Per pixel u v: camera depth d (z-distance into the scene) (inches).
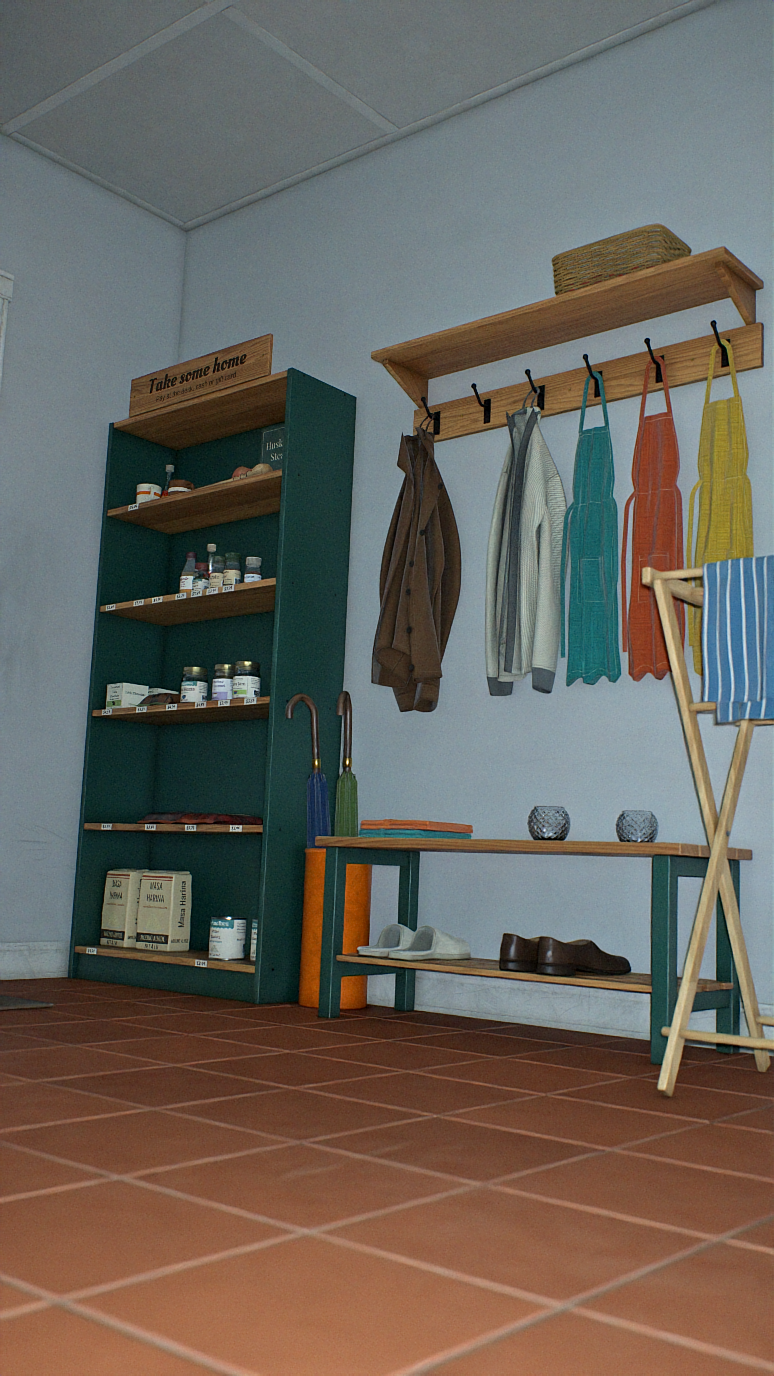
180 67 144.00
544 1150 68.60
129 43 140.14
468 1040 112.76
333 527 149.25
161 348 176.31
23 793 154.89
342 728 148.92
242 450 165.59
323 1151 66.19
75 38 139.66
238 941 143.68
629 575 127.02
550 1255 49.58
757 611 87.39
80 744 161.76
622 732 125.08
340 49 139.70
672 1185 61.85
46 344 161.61
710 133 128.06
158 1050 99.28
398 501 141.29
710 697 88.52
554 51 138.57
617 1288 45.90
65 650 160.91
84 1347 38.33
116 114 153.58
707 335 124.23
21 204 160.04
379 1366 37.78
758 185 123.78
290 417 144.79
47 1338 38.93
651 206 131.38
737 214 124.82
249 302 170.24
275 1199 56.26
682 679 93.73
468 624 139.13
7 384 156.79
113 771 162.79
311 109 150.97
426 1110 78.76
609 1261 49.11
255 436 164.34
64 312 164.07
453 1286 45.38
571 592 128.62
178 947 152.61
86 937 158.02
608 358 132.19
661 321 128.70
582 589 127.18
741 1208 57.98
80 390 165.24
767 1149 71.22
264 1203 55.52
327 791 138.13
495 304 142.92
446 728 139.10
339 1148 67.05
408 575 137.50
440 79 144.27
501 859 132.14
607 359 132.25
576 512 130.04
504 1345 39.88
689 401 125.38
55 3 134.07
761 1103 86.22
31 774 155.92
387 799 143.07
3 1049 96.57
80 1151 63.96
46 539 159.76
